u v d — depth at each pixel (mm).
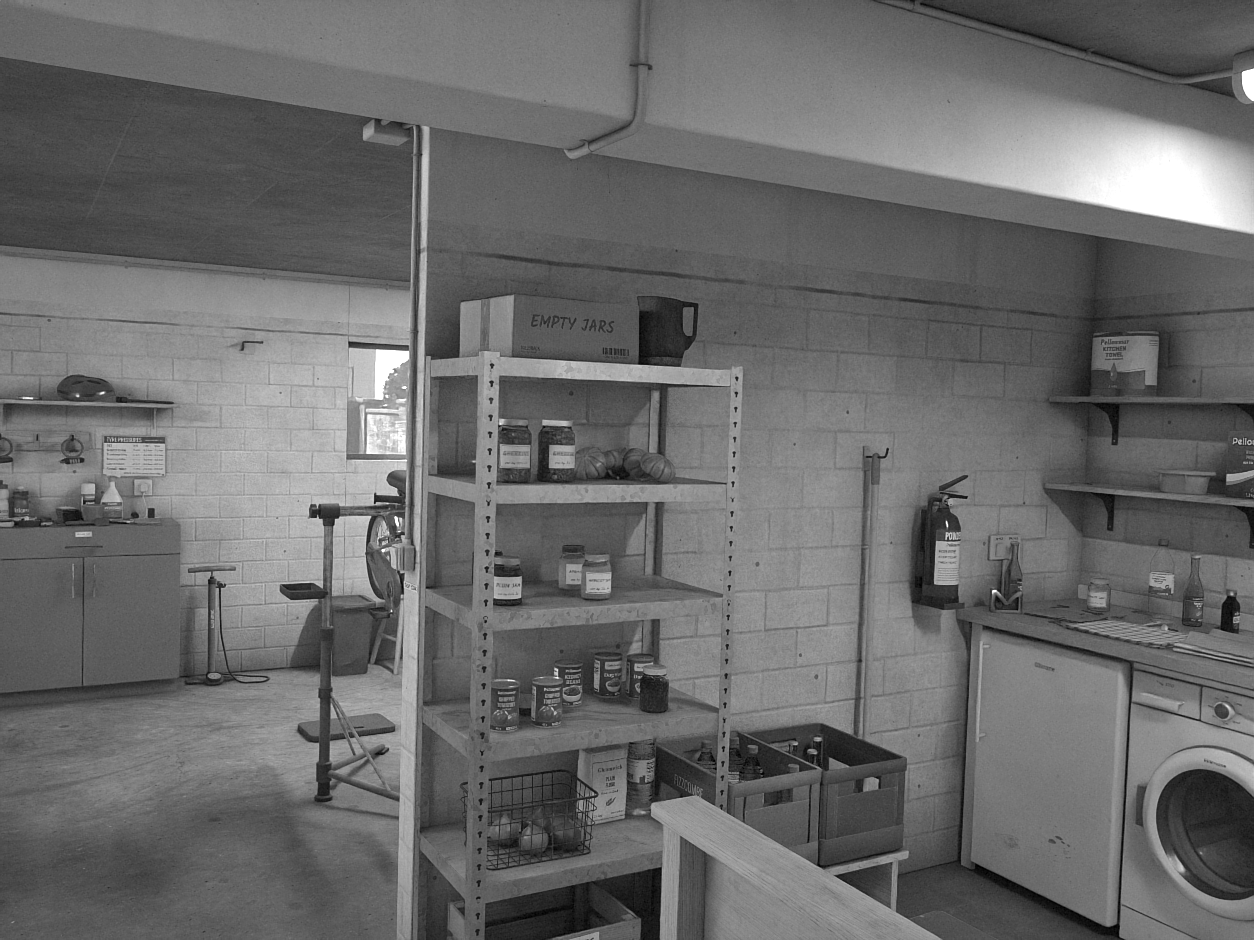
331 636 4222
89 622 5498
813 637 3480
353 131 2982
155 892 3416
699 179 3175
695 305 2828
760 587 3366
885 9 1915
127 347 5836
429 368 2773
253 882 3510
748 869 1313
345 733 4447
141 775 4468
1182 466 3746
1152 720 3196
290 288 6234
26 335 5602
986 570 3849
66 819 3980
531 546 2977
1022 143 2100
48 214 4526
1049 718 3476
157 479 5946
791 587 3425
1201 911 3063
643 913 3182
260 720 5290
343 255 5489
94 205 4276
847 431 3501
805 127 1844
